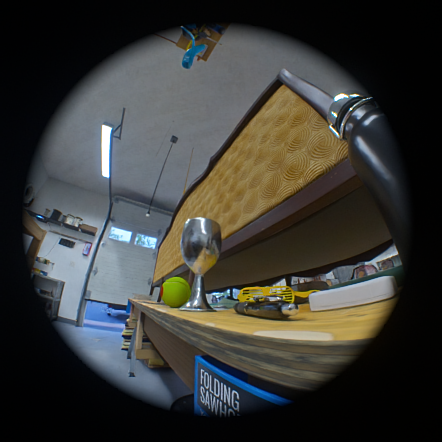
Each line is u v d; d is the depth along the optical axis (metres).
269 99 0.514
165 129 2.079
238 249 0.474
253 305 0.113
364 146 0.085
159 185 3.147
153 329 0.358
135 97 1.618
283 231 0.381
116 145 2.237
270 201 0.372
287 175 0.343
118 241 3.063
